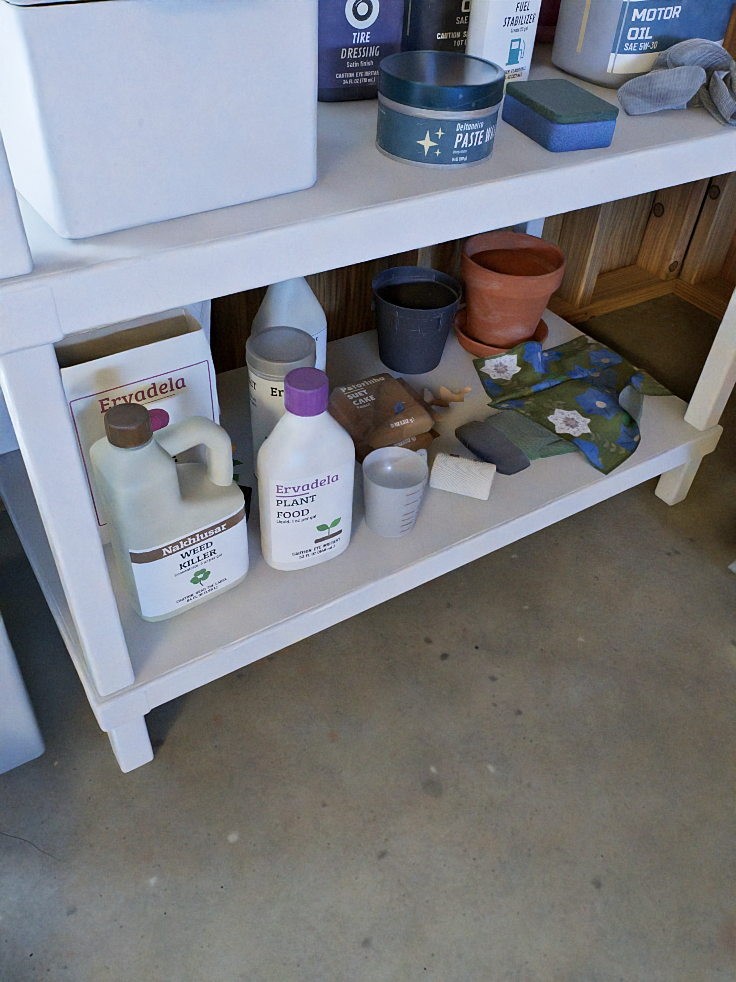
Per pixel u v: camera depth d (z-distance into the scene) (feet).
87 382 2.576
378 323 3.873
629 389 3.950
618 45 2.643
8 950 2.428
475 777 2.920
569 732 3.076
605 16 2.619
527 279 3.733
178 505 2.467
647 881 2.677
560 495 3.362
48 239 1.741
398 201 1.991
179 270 1.764
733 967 2.496
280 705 3.098
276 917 2.535
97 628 2.333
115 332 2.733
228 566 2.770
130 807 2.772
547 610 3.517
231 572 2.799
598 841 2.769
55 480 1.946
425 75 2.082
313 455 2.648
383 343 3.911
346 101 2.538
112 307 1.731
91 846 2.668
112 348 2.775
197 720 3.032
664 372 4.971
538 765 2.968
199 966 2.422
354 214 1.931
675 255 5.477
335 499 2.813
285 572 2.968
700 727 3.122
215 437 2.501
